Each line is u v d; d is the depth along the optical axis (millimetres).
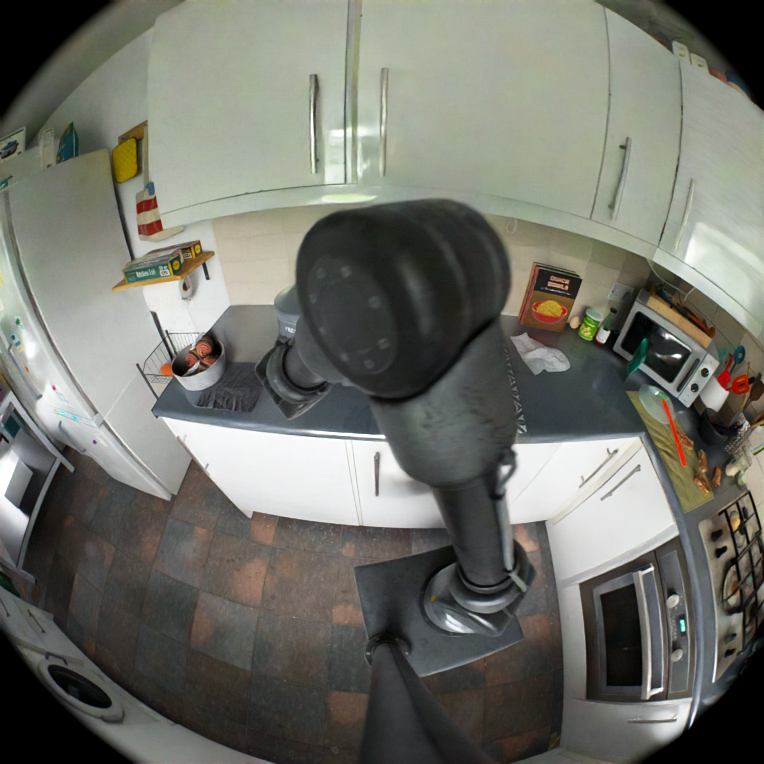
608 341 1033
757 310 305
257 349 906
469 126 434
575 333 1056
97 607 619
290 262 1017
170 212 573
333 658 817
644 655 282
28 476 807
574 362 907
